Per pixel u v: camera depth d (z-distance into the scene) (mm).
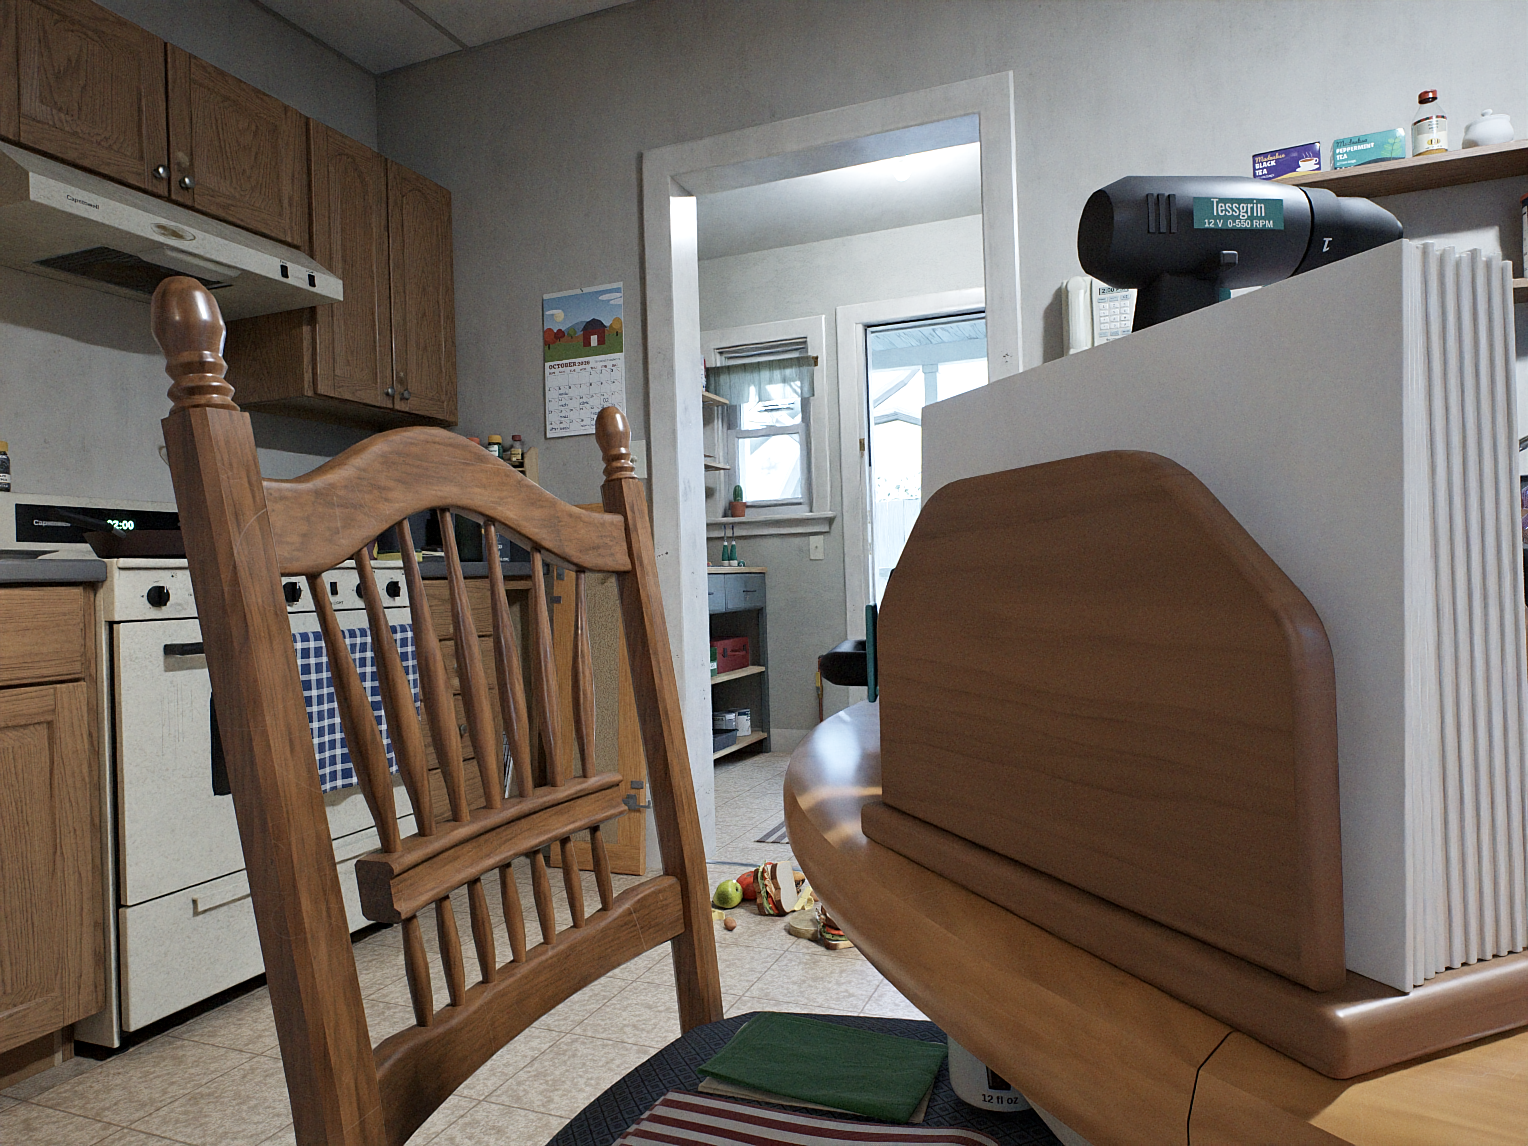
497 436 3053
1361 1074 153
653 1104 626
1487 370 171
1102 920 198
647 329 2878
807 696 4695
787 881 2462
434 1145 1475
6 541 2116
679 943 818
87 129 2068
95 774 1762
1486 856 168
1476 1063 155
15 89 1934
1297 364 177
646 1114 615
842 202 4189
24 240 2043
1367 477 164
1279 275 531
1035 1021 197
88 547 2278
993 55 2519
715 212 4256
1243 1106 156
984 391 271
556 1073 1681
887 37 2623
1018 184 2498
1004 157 2492
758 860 2918
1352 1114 145
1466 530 169
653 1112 609
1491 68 2124
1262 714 164
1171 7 2361
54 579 1676
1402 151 2063
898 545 8664
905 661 279
